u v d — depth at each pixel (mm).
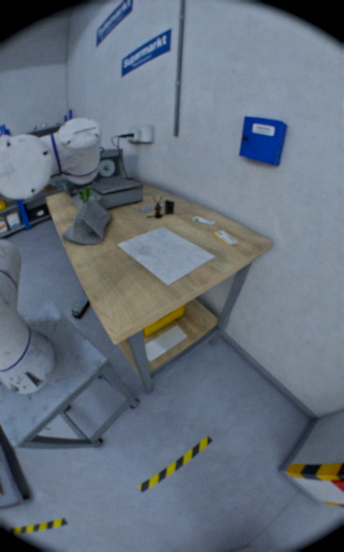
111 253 600
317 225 549
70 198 1101
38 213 2730
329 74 186
